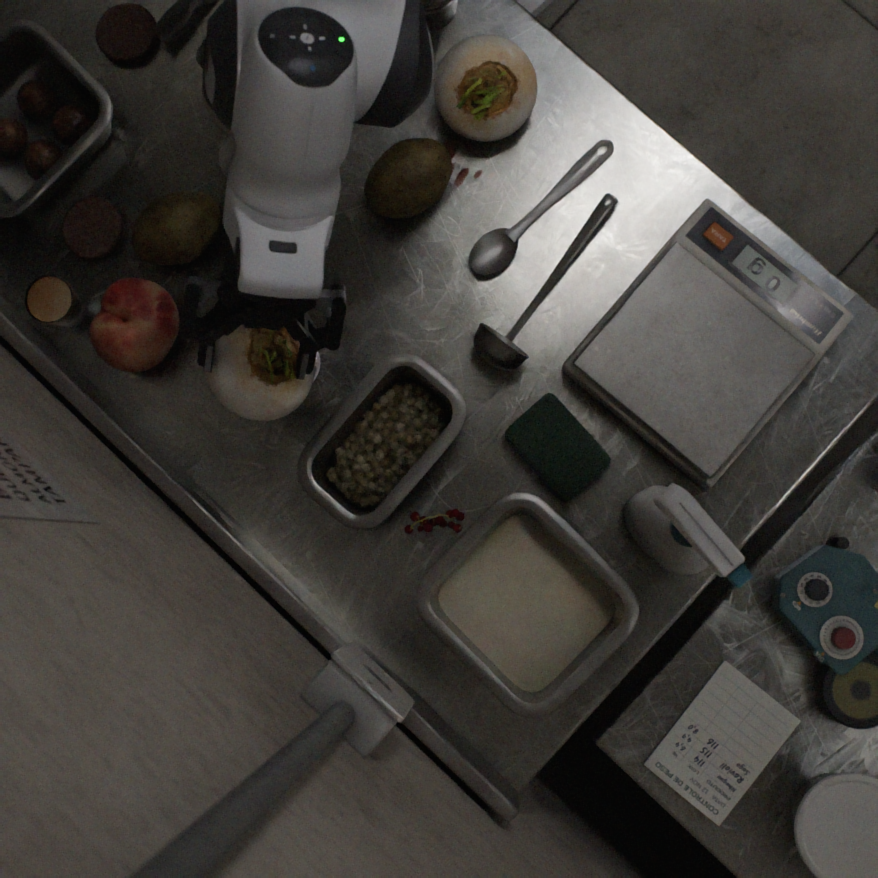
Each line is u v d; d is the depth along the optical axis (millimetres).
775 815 1389
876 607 1365
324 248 966
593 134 1314
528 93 1263
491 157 1319
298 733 888
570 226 1306
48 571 750
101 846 499
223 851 538
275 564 1260
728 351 1227
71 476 1011
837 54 2175
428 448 1231
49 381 1238
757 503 1266
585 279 1300
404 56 976
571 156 1313
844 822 1310
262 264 946
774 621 1409
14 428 996
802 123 2168
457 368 1300
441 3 1254
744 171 2167
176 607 919
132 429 1272
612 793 2083
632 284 1252
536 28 1329
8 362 1212
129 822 539
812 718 1396
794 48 2181
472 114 1261
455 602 1224
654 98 2190
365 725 979
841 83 2169
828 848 1309
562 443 1253
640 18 2206
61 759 539
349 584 1287
